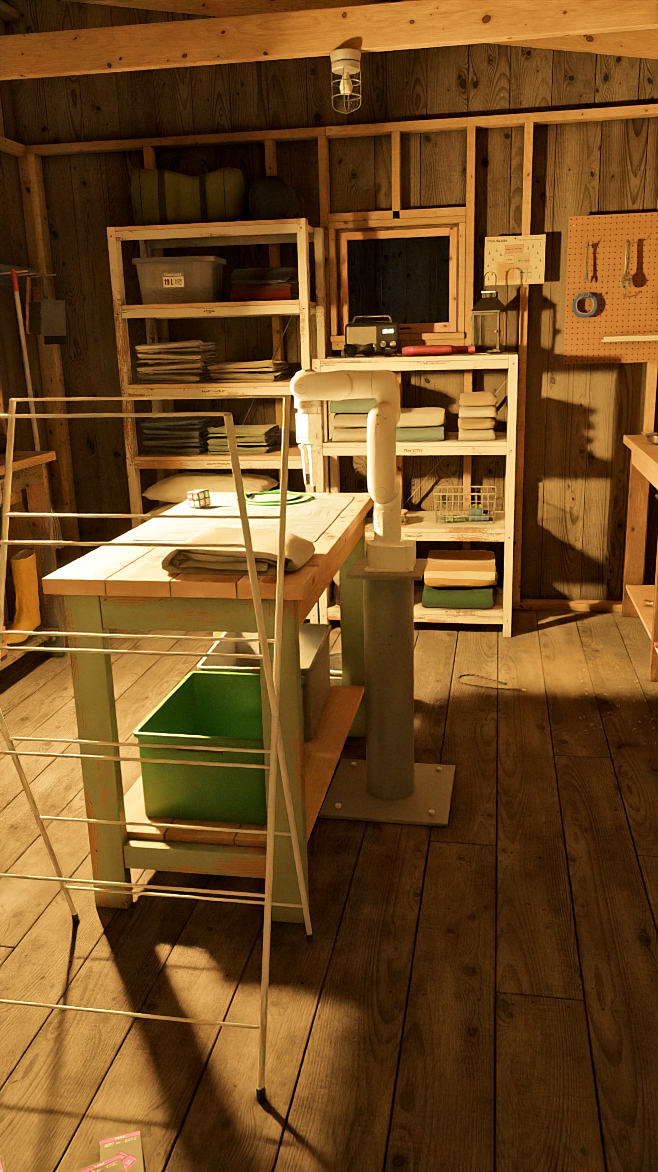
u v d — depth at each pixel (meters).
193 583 2.087
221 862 2.301
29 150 4.661
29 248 4.850
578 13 3.087
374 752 2.856
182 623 2.152
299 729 2.171
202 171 4.246
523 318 4.467
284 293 4.218
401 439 4.297
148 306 4.299
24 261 4.824
